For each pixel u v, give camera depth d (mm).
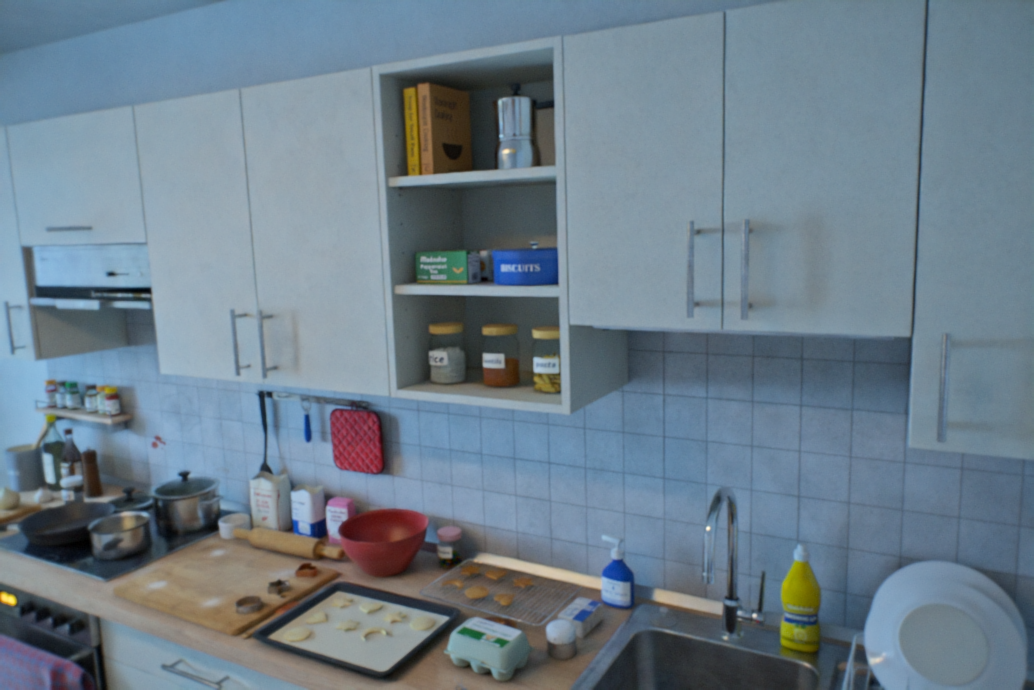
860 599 1635
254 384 2432
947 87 1153
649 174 1392
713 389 1722
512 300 1914
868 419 1576
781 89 1265
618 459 1860
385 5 2001
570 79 1438
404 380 1770
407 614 1809
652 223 1402
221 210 1932
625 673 1657
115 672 2016
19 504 2616
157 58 2440
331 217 1764
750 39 1276
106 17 2396
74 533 2289
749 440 1700
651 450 1815
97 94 2606
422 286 1684
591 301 1483
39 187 2286
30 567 2152
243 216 1898
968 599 1444
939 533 1543
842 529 1632
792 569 1602
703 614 1778
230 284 1956
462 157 1778
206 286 2000
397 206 1719
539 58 1543
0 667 2114
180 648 1864
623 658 1649
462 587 1908
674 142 1362
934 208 1184
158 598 1908
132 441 2780
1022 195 1128
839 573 1648
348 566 2093
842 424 1601
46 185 2268
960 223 1171
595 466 1893
